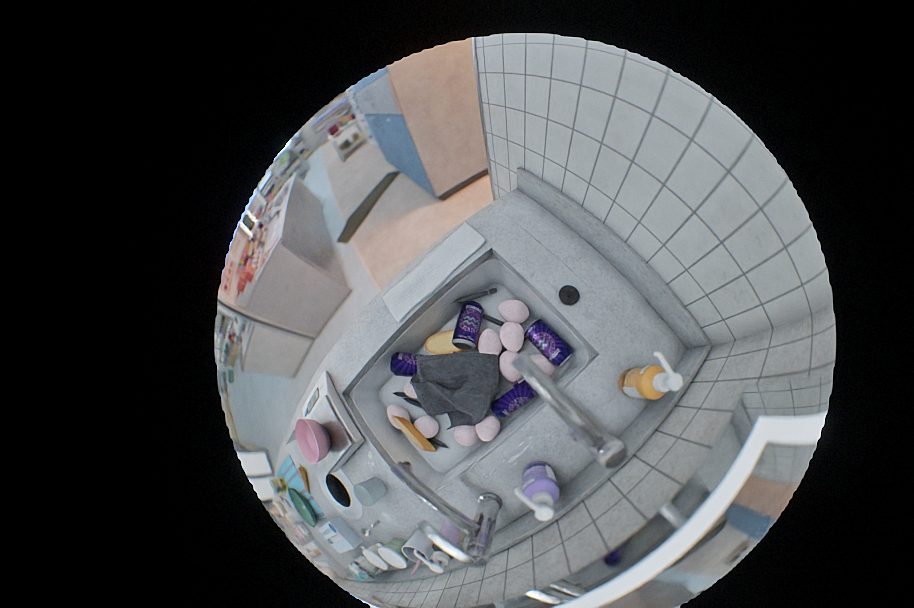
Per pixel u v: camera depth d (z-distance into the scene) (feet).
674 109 0.319
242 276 1.180
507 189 1.873
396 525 1.175
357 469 1.261
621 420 1.369
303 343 4.030
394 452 1.465
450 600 0.510
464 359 1.646
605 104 0.537
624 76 0.287
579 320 1.486
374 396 1.753
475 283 1.812
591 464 1.288
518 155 1.334
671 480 0.676
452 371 1.597
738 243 0.605
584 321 1.485
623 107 0.494
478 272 1.721
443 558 0.755
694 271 0.991
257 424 3.638
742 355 0.815
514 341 1.717
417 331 1.695
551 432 1.358
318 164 6.798
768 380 0.515
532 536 0.980
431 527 0.639
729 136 0.216
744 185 0.361
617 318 1.491
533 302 1.742
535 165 1.323
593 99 0.543
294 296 2.975
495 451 1.333
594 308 1.501
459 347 1.758
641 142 0.628
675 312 1.318
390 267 4.757
